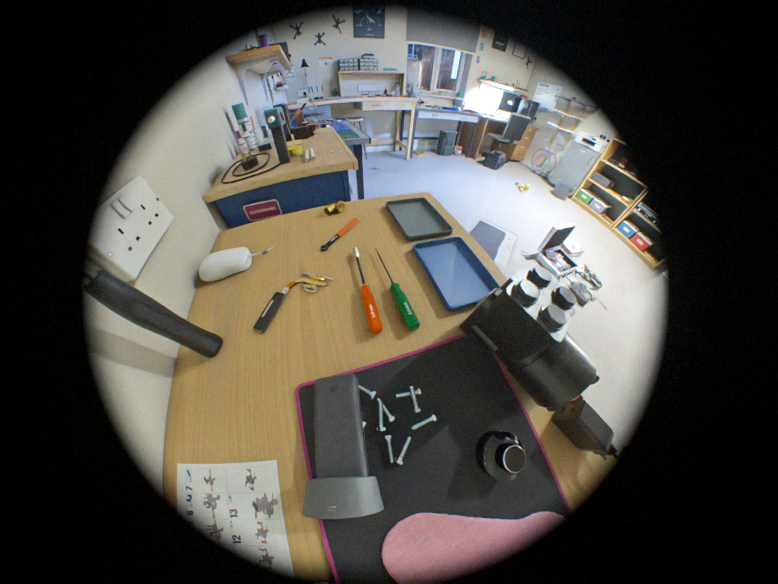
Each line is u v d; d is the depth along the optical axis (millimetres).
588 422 134
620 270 1361
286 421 186
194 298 283
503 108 2406
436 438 173
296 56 1574
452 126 2831
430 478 151
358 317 262
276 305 267
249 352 231
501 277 303
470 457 160
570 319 142
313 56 1627
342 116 2382
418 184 2143
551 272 1282
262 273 313
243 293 288
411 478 152
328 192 450
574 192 2150
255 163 416
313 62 1687
